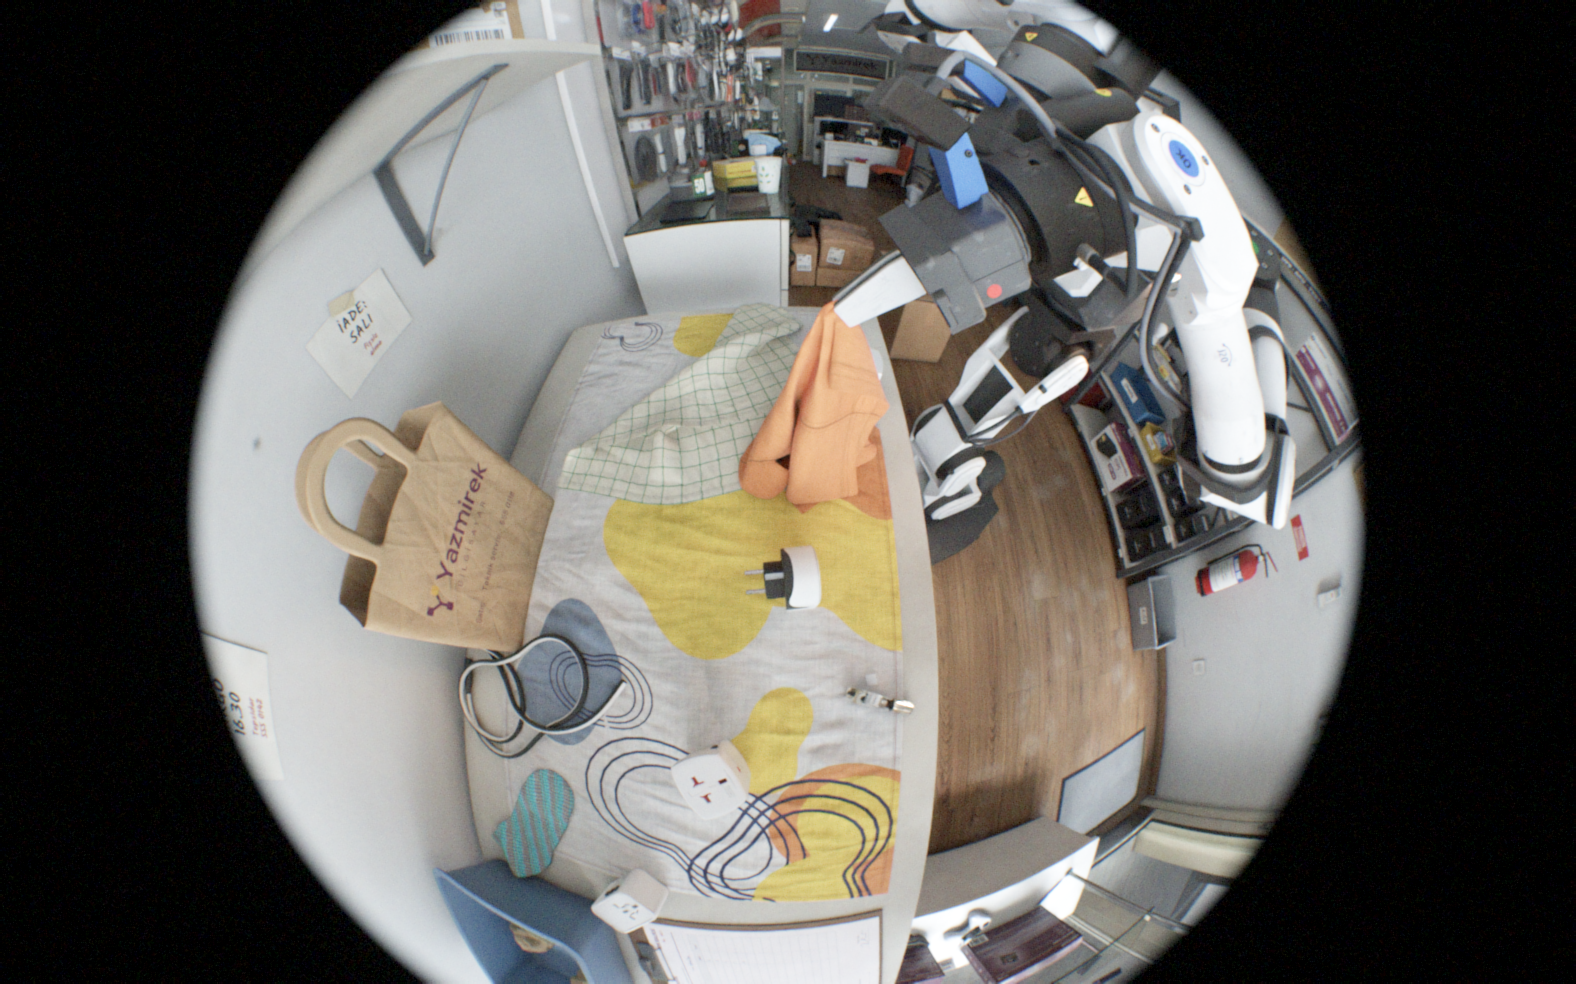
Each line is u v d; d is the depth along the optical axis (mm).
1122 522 1168
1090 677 992
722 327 507
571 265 487
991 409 603
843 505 376
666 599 335
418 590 169
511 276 339
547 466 404
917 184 2900
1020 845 584
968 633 1134
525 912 95
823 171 3681
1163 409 996
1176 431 150
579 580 342
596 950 94
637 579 343
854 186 3538
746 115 1638
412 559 165
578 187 403
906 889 190
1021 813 774
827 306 202
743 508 375
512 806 217
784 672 306
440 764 194
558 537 362
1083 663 1026
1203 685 548
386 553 137
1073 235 85
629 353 490
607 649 312
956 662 1092
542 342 467
